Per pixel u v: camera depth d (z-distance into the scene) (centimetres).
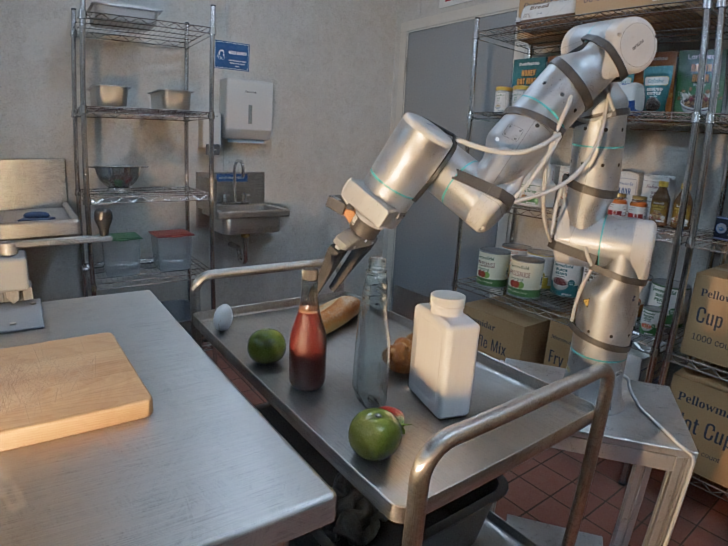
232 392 63.0
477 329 73.8
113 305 92.9
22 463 45.0
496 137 85.0
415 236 343.9
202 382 65.1
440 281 327.8
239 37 277.0
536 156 84.7
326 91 318.0
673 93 186.3
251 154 298.4
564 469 195.0
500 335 234.9
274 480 46.5
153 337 79.0
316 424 73.3
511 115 84.8
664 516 92.3
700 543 150.9
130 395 56.0
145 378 65.0
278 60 294.1
